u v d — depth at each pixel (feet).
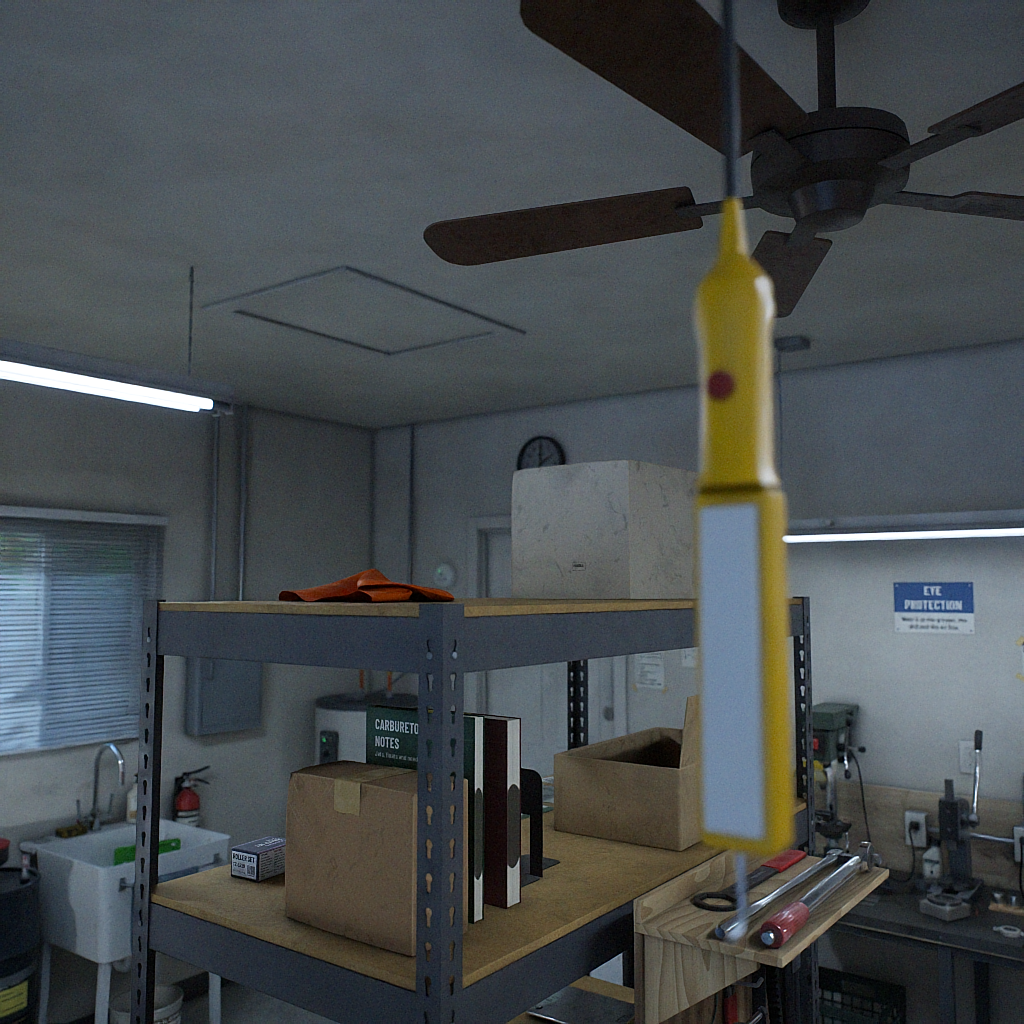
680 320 10.500
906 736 11.784
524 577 6.411
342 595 4.776
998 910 10.191
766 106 3.743
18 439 12.439
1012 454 11.274
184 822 13.747
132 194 7.145
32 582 12.398
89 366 7.741
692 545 6.545
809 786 6.643
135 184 6.968
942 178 6.858
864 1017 10.422
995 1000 11.023
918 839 11.396
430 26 5.005
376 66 5.389
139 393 8.105
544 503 6.343
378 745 4.623
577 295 9.605
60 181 6.917
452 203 7.309
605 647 4.562
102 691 13.102
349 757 14.969
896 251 8.345
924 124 6.060
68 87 5.617
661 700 13.816
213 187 7.019
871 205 4.618
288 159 6.560
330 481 16.779
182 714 14.197
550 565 6.282
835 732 11.545
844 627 12.319
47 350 7.467
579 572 6.133
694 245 8.202
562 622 4.276
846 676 12.264
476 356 12.138
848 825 11.457
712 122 3.796
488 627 3.845
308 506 16.348
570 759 5.806
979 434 11.503
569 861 5.178
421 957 3.574
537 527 6.368
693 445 13.766
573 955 4.225
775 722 1.505
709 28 3.247
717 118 3.774
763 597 1.519
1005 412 11.348
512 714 15.588
